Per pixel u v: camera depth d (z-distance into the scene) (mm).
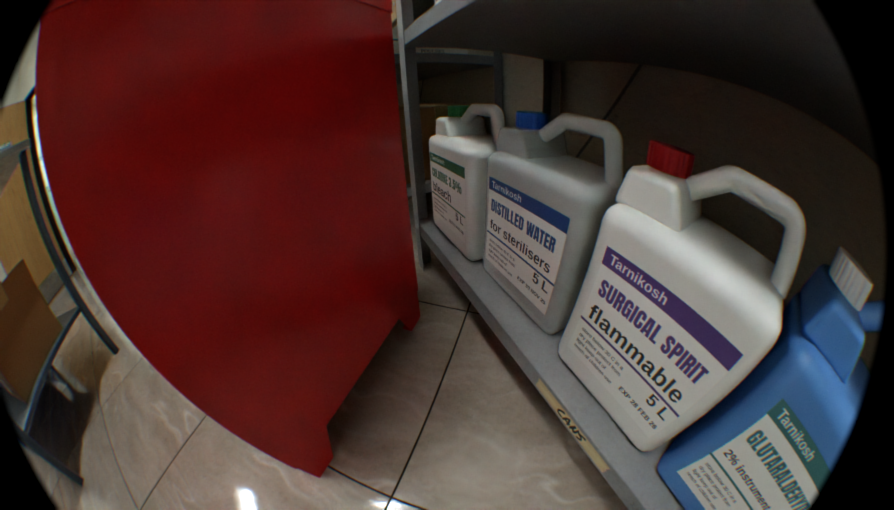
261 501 217
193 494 177
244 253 171
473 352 480
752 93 145
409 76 473
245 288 175
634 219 168
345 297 307
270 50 142
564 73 558
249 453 285
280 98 169
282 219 203
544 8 193
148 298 96
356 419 369
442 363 464
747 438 53
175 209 112
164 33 60
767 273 84
